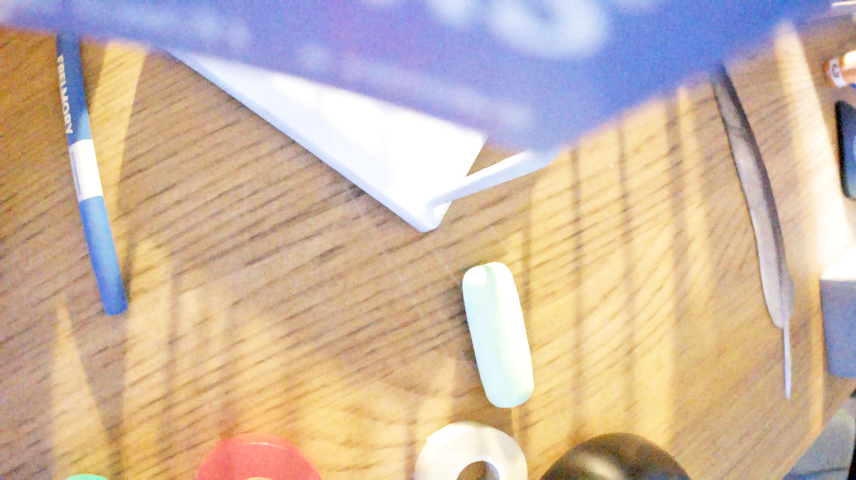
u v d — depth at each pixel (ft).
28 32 0.718
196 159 0.820
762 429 1.203
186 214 0.815
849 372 1.227
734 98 1.175
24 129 0.724
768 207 1.199
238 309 0.839
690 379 1.114
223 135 0.833
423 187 0.872
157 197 0.800
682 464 1.110
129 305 0.785
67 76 0.711
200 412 0.817
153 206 0.798
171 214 0.807
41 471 0.724
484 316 0.881
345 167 0.838
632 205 1.064
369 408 0.901
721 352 1.146
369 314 0.903
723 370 1.148
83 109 0.730
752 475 1.195
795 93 1.270
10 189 0.717
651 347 1.077
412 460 0.922
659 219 1.086
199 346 0.819
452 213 0.947
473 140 0.900
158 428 0.794
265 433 0.848
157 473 0.791
